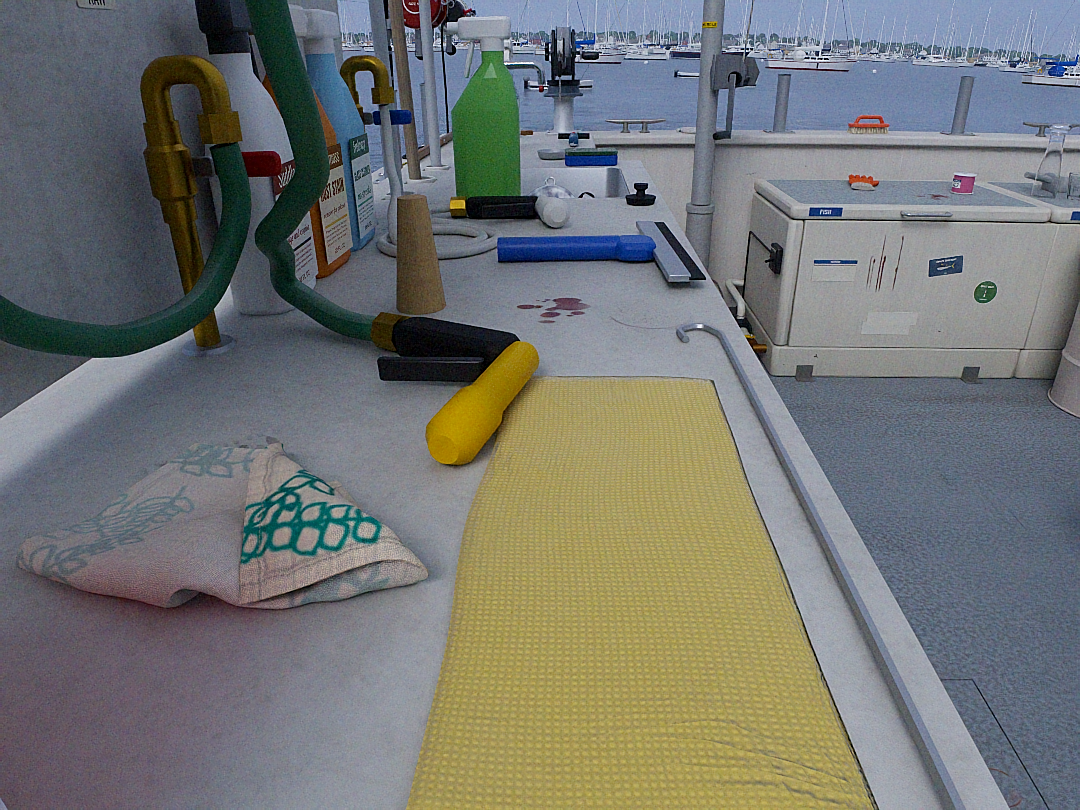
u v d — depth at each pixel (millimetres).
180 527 328
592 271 753
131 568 294
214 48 564
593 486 373
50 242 434
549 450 407
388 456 411
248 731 241
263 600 294
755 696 247
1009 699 1262
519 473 385
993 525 1742
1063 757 1146
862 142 2811
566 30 2757
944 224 2301
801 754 225
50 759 230
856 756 226
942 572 1590
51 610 297
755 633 275
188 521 338
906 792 214
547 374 512
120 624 289
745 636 274
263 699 254
